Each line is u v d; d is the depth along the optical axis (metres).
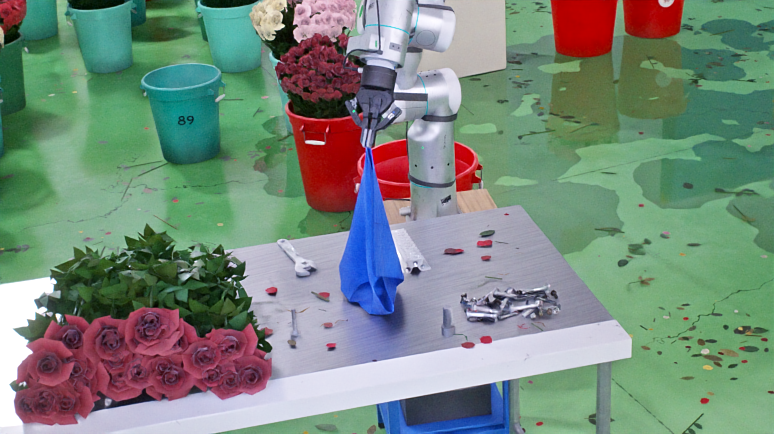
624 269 4.629
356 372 2.524
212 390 2.451
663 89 6.393
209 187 5.569
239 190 5.518
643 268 4.627
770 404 3.780
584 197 5.236
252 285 2.900
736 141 5.699
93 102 6.734
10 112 6.623
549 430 3.724
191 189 5.560
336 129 5.042
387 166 4.647
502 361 2.530
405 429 3.516
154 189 5.585
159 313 2.379
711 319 4.261
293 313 2.653
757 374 3.934
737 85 6.383
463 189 4.368
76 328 2.399
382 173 4.636
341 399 2.473
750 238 4.800
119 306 2.542
